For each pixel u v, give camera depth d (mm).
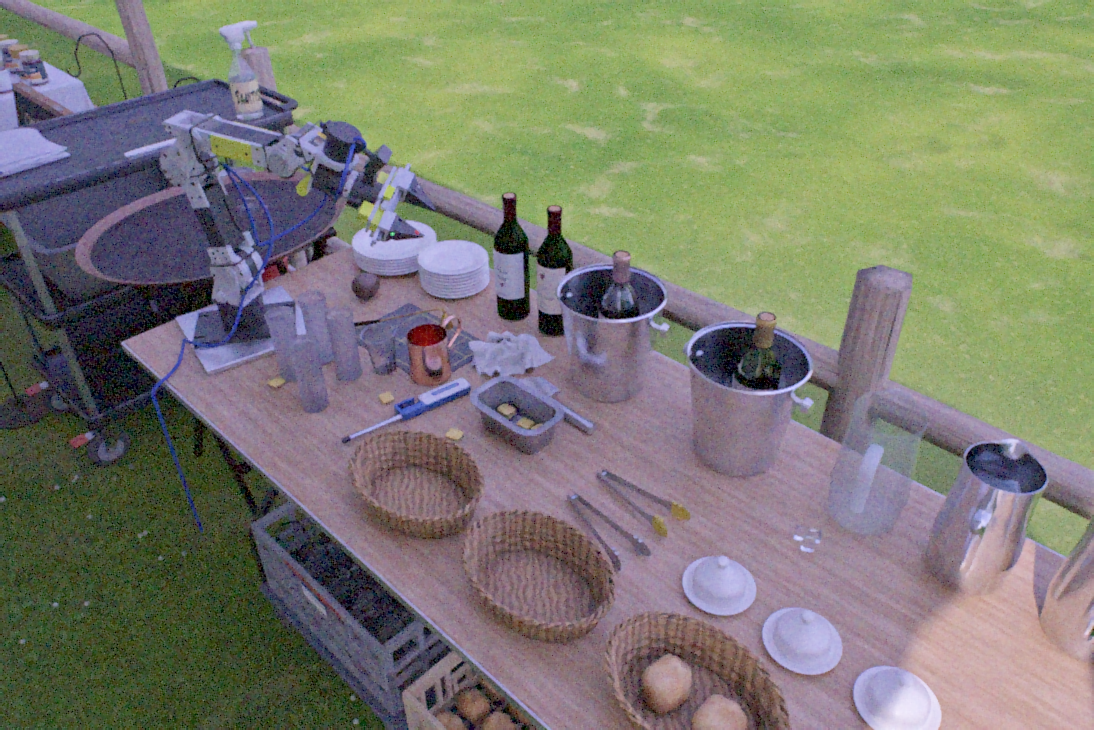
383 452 1465
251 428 1582
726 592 1224
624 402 1636
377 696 1826
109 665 2040
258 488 2527
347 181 1529
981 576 1223
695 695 1123
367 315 1897
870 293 1532
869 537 1351
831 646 1180
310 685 1992
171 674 2014
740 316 1818
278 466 1497
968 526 1143
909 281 1545
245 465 2372
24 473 2588
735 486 1447
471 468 1405
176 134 1566
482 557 1299
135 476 2573
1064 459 1475
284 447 1538
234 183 1679
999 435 1530
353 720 1918
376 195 1539
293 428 1581
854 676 1149
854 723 1094
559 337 1819
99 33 3725
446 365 1677
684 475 1470
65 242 2597
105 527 2404
